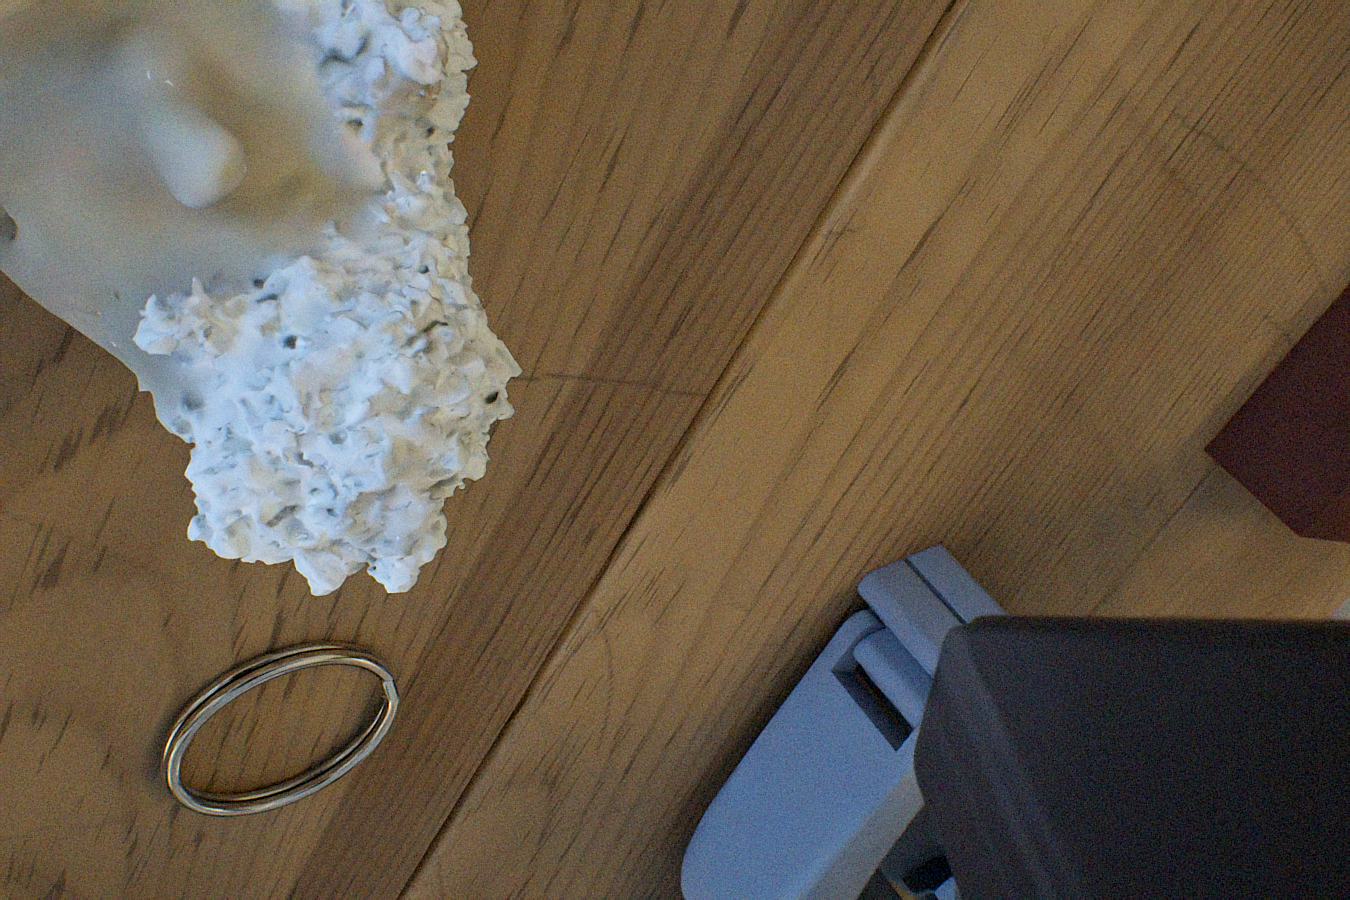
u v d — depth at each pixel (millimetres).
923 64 158
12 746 153
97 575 143
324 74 97
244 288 97
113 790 167
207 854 187
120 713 159
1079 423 238
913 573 234
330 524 103
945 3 152
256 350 97
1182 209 208
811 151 157
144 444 135
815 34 145
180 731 162
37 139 92
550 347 156
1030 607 282
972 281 192
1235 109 198
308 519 104
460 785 210
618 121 139
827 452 201
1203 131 197
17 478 129
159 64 90
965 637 74
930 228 178
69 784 162
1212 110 195
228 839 187
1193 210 210
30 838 165
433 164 106
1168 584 317
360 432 98
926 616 227
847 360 188
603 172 142
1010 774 69
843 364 189
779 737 241
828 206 167
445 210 106
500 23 124
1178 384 249
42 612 142
